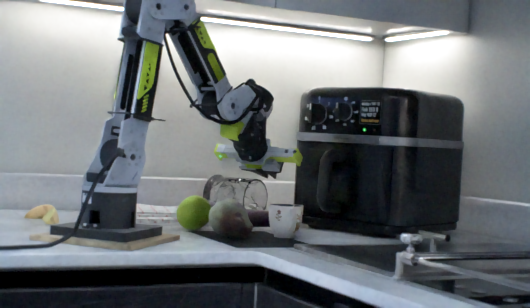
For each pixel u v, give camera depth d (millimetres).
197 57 1619
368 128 1755
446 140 1835
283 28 2136
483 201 1939
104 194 1420
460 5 2006
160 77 2056
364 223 1760
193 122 2100
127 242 1382
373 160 1744
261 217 1743
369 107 1755
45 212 1737
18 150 1914
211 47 1569
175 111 2077
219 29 2119
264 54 2178
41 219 1715
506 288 1176
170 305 1376
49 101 1940
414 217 1748
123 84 1505
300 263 1322
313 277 1262
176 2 1506
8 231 1509
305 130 1859
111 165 1459
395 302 1078
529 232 1808
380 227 1736
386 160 1728
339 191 1795
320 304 1344
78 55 1965
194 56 1617
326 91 1830
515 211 1847
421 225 1783
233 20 2068
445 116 1831
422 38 2190
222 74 1593
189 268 1426
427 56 2169
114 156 1402
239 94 1627
